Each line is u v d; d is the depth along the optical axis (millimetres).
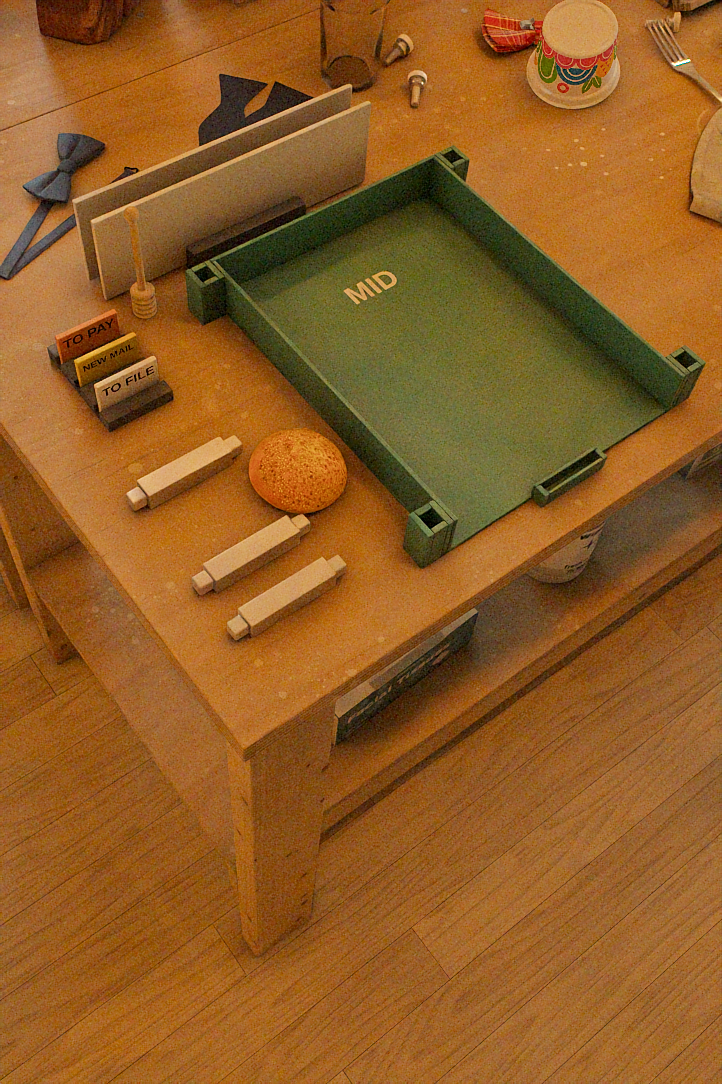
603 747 1700
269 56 1162
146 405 893
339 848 1590
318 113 1002
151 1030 1448
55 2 1120
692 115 1155
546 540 861
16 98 1099
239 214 988
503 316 980
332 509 864
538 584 1517
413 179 1030
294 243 987
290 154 975
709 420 937
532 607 1497
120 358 905
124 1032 1445
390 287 990
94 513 847
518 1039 1472
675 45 1218
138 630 1440
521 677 1476
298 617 811
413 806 1630
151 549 834
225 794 1331
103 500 854
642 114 1151
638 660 1784
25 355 926
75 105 1099
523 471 891
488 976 1511
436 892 1566
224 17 1192
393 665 1342
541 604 1501
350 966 1506
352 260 1005
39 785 1611
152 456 879
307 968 1501
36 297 961
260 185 978
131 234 887
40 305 956
